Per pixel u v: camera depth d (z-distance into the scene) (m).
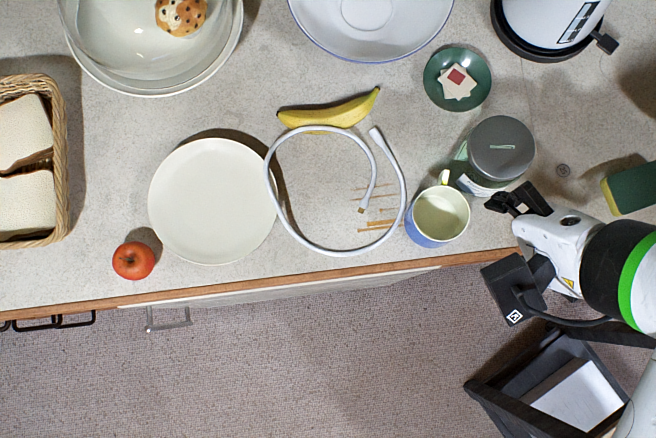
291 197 0.978
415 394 1.812
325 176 0.984
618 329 1.383
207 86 1.003
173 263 0.962
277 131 0.993
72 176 0.979
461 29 1.022
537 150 0.994
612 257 0.575
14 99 0.961
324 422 1.798
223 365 1.818
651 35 1.024
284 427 1.795
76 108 0.995
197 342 1.827
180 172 0.960
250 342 1.828
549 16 0.909
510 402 1.400
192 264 0.962
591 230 0.629
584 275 0.602
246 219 0.953
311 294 1.756
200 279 0.958
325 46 0.956
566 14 0.892
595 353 1.699
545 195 0.984
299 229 0.971
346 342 1.831
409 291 1.855
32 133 0.953
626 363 1.832
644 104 1.007
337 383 1.814
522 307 0.669
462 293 1.856
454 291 1.856
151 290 0.955
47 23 1.015
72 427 1.788
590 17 0.904
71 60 1.007
